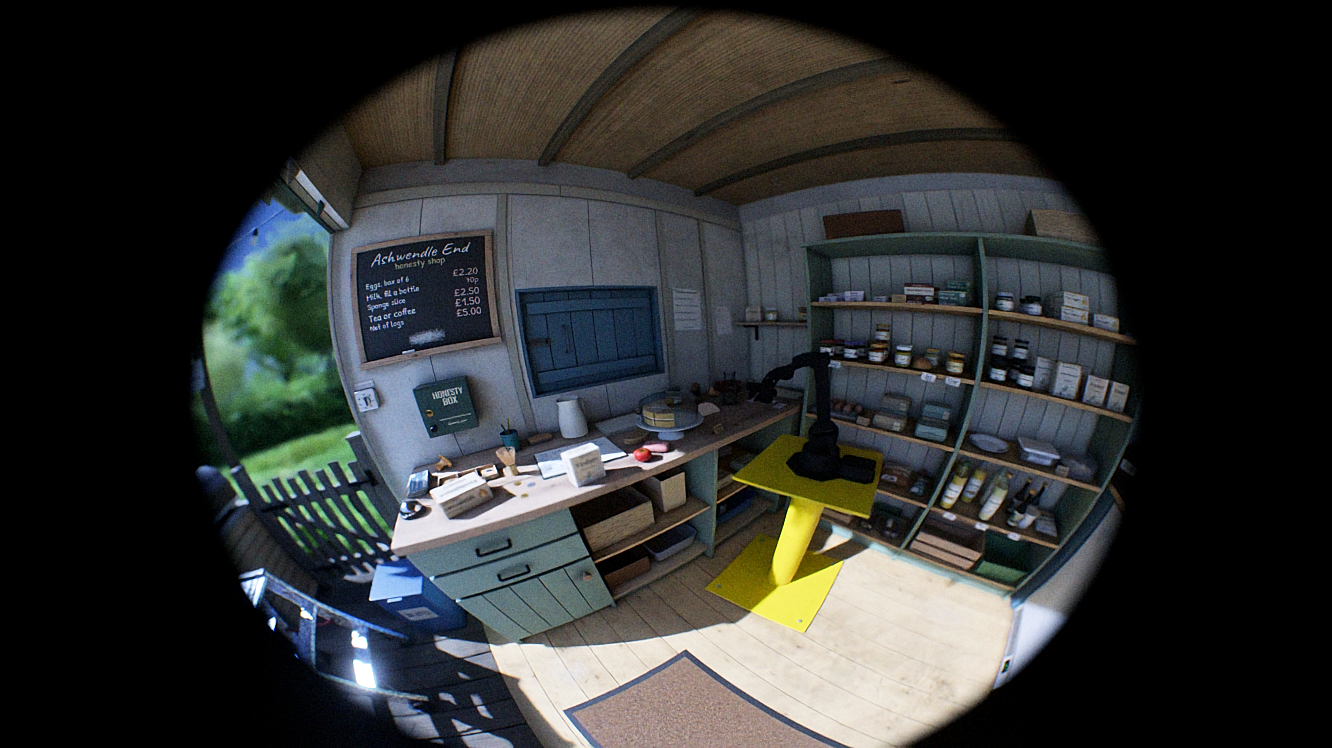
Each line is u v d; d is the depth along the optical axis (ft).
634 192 3.574
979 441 2.451
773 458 3.057
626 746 0.889
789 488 2.437
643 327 4.623
